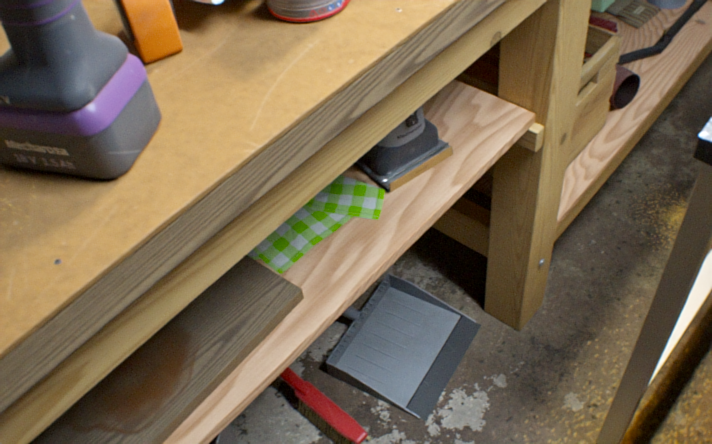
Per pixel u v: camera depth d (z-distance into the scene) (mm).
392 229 862
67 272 414
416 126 888
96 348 495
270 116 492
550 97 945
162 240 442
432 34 571
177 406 706
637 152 1692
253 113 497
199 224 462
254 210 564
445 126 980
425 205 883
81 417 707
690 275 794
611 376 1301
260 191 496
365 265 829
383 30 551
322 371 1378
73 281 409
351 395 1336
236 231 559
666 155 1675
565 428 1243
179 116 504
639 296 1414
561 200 1283
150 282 451
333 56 533
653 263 1465
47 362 412
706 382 1267
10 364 389
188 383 723
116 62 442
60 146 446
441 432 1266
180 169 465
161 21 533
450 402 1304
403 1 577
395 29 550
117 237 429
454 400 1306
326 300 801
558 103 974
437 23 569
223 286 805
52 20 392
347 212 886
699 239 751
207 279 558
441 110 1004
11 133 451
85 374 498
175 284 531
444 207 887
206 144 479
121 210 445
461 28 602
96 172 457
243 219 559
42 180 474
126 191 456
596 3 896
